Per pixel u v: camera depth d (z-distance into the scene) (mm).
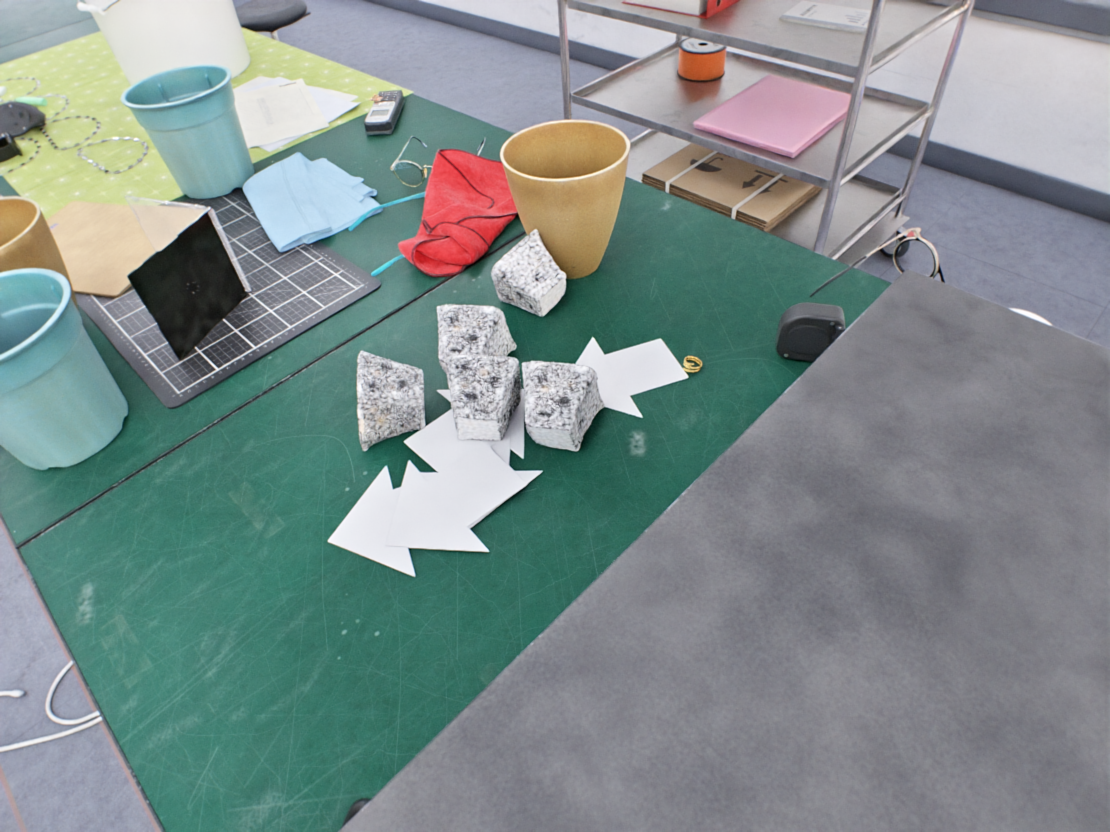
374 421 673
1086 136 2129
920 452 353
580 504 634
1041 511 324
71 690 1375
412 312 847
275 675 542
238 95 1365
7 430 652
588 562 592
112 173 1177
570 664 291
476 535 619
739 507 339
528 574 588
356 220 999
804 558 317
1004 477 339
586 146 841
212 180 1056
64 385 658
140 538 642
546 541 609
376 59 3679
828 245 1891
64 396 662
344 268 918
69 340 650
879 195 2047
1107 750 252
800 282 833
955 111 2364
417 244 878
